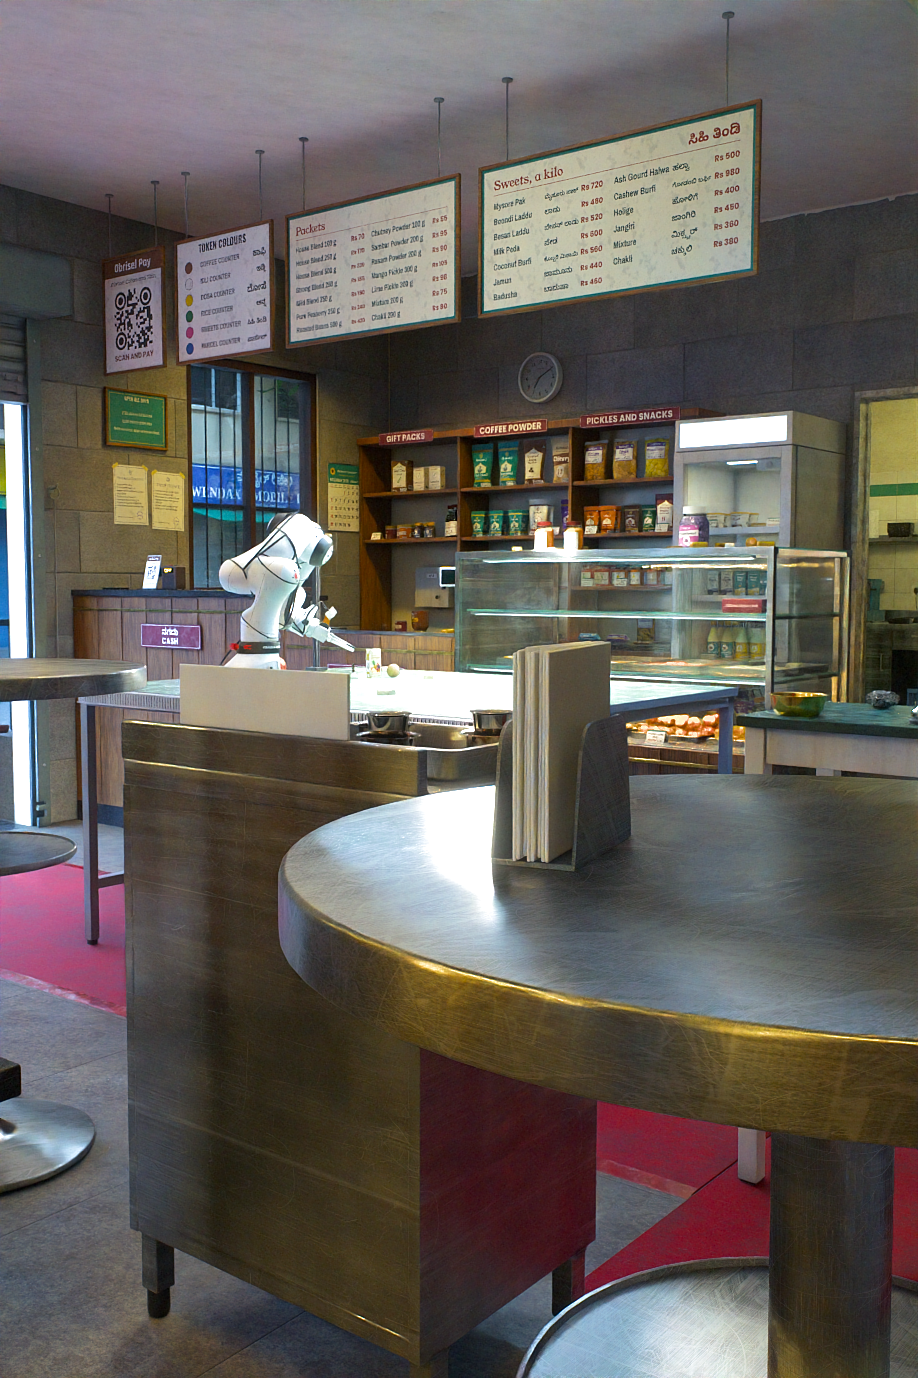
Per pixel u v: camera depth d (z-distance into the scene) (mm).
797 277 6545
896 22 4326
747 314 6721
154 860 2002
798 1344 827
